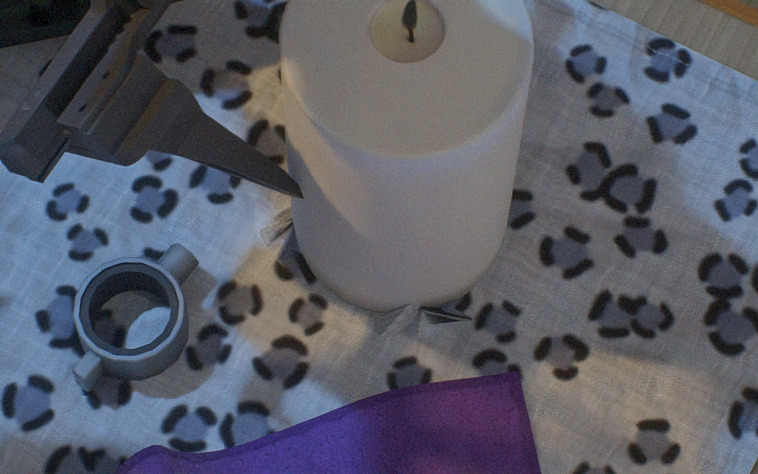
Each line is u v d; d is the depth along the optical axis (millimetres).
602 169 773
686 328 750
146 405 737
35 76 784
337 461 727
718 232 764
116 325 748
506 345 747
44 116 642
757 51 793
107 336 747
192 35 791
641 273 758
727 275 758
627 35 793
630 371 744
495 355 746
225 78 785
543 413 738
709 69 788
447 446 726
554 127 778
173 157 773
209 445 732
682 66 789
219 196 767
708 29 796
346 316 750
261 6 796
